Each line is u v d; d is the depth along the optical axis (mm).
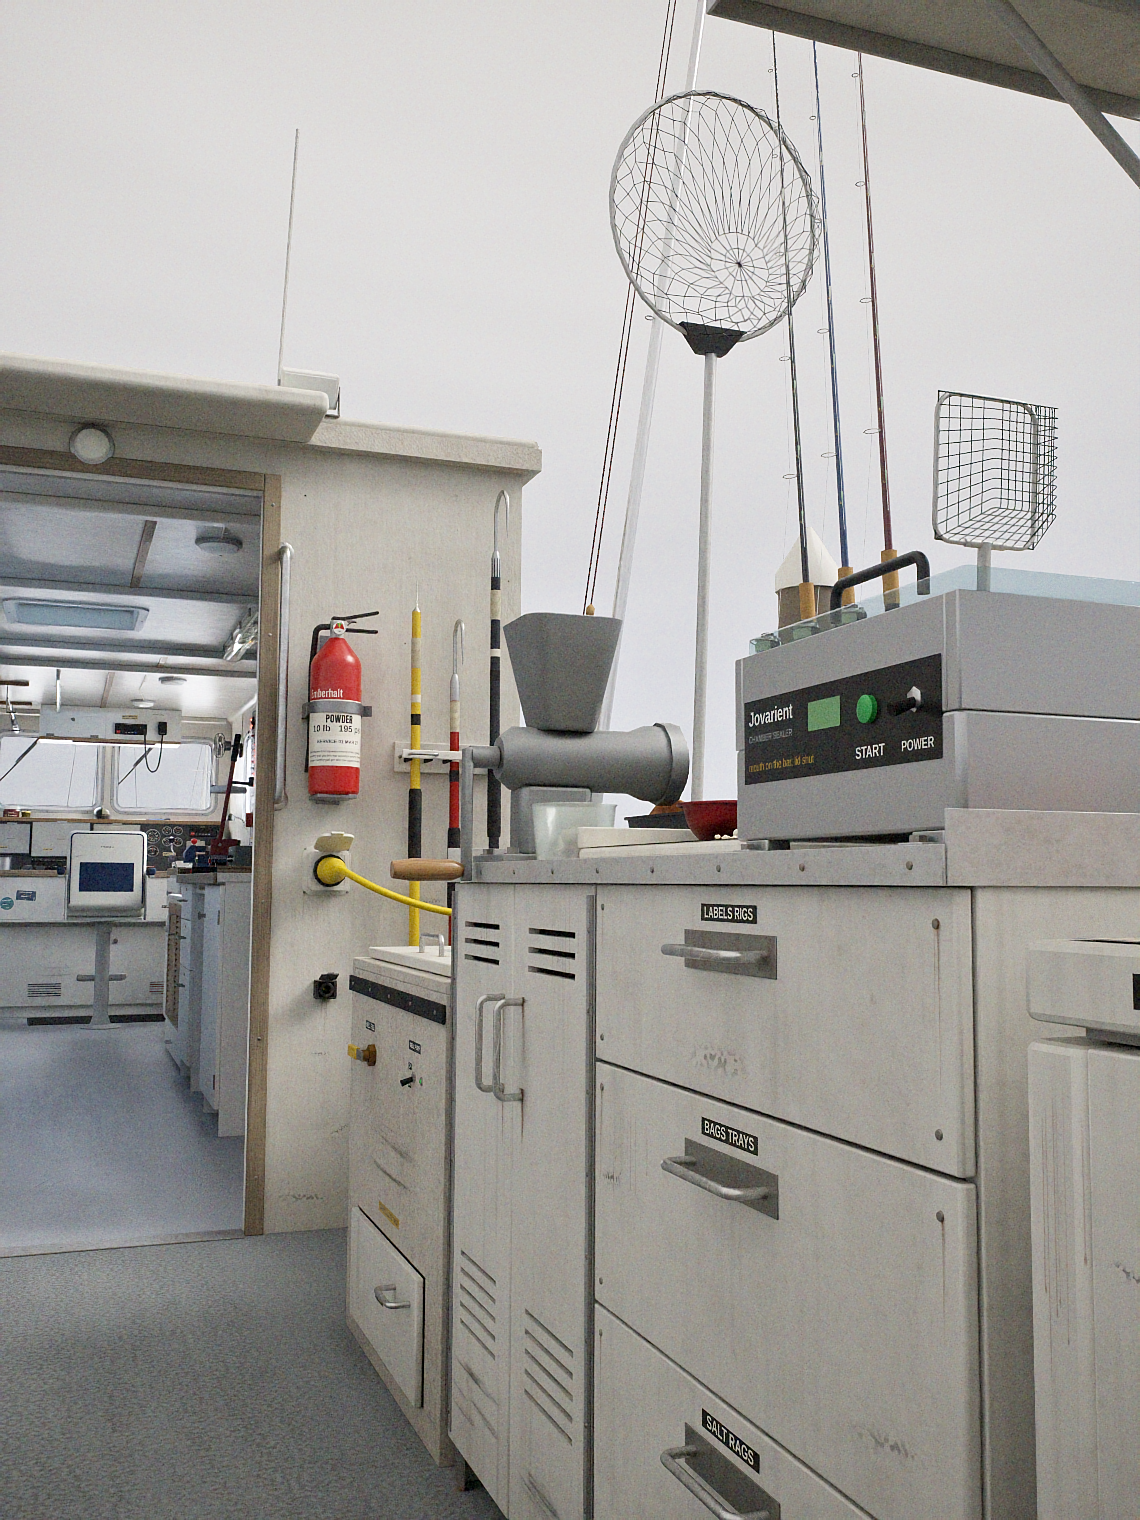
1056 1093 829
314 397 3322
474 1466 1900
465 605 3740
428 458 3690
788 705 1182
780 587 6324
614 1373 1450
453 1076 2065
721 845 1393
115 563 4938
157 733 9149
